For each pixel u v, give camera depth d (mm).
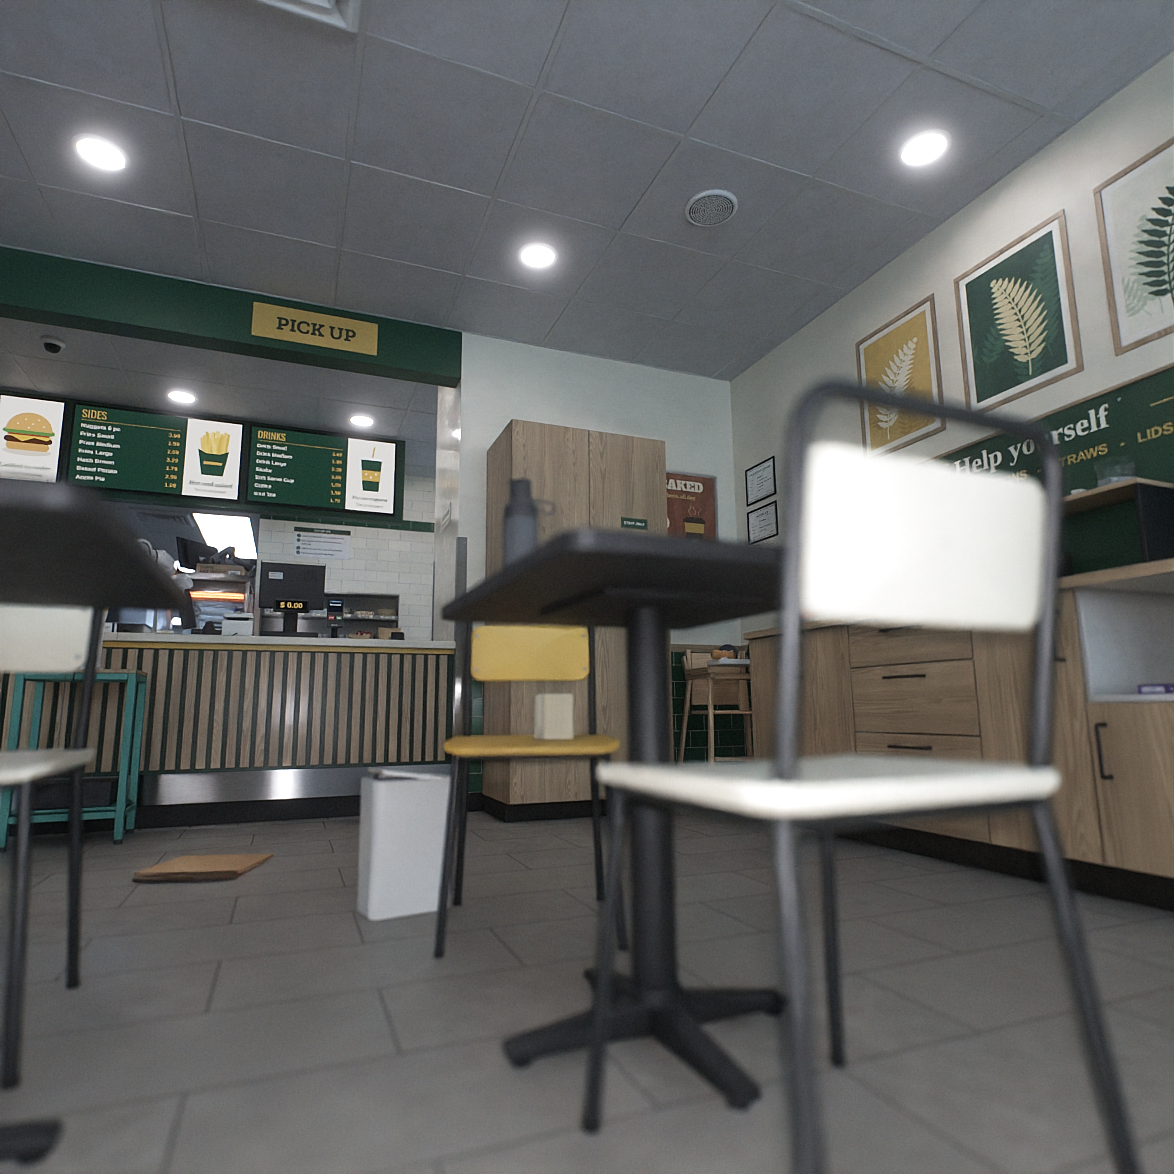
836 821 687
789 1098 1006
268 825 3475
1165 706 1862
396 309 4049
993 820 2295
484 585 1208
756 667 3502
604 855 2692
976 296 3167
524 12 2332
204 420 5413
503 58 2496
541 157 2945
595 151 2915
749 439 4724
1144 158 2549
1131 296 2569
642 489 3972
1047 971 1479
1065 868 791
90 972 1520
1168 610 2240
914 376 3466
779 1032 1211
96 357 4566
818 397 675
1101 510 2611
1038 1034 1195
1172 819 1834
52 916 1943
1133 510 2511
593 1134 925
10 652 1467
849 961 1547
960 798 734
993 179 3089
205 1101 1011
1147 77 2561
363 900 1925
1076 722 2070
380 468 5850
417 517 6868
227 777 3526
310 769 3669
